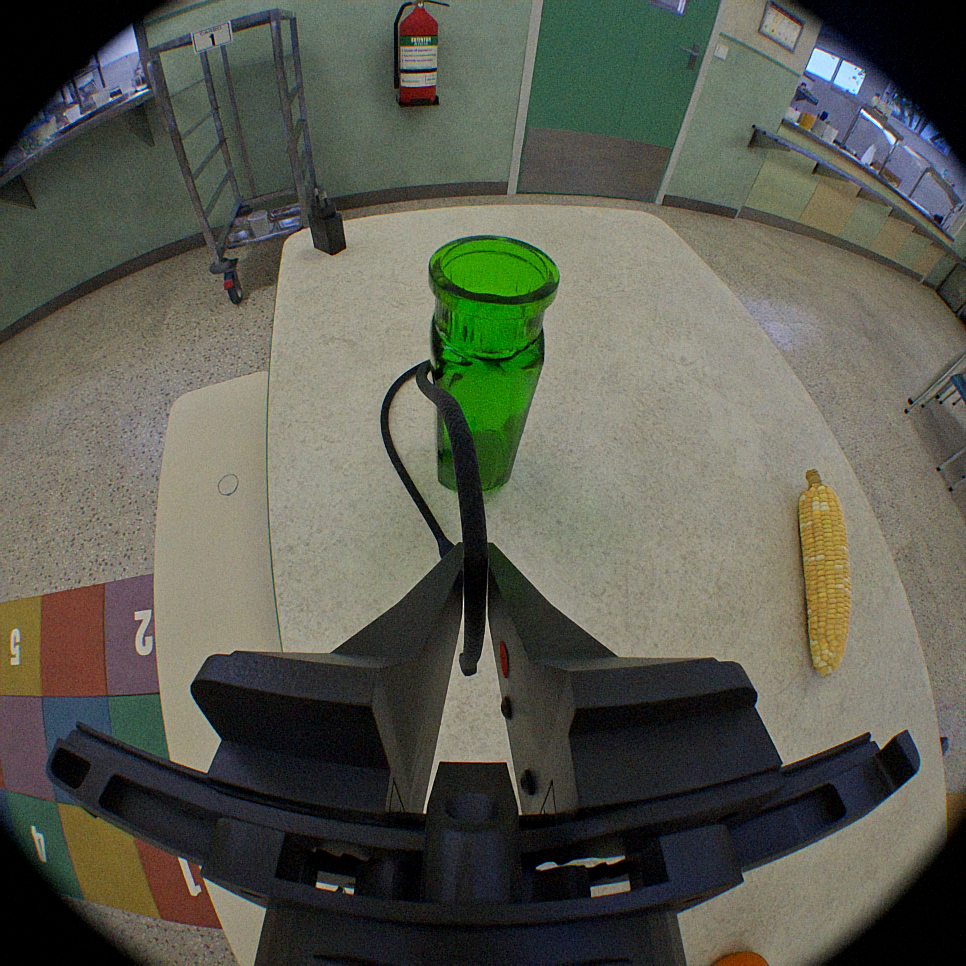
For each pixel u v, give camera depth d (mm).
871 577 311
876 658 272
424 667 74
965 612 968
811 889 171
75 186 928
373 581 285
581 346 404
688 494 336
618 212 571
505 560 111
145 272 1480
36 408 1086
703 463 352
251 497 592
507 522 313
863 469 1235
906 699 249
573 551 306
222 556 546
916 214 1929
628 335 420
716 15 864
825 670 244
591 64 1203
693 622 286
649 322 435
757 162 1722
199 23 616
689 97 1352
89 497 952
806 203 2004
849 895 157
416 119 1370
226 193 1385
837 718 247
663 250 525
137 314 1330
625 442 354
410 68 1043
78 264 1262
